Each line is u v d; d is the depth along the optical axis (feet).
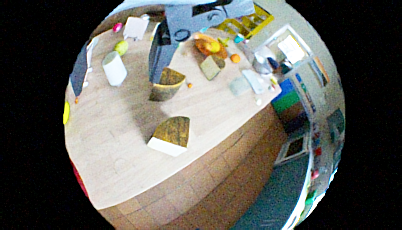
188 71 2.122
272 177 6.371
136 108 1.402
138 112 1.399
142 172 1.154
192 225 3.436
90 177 0.717
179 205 3.669
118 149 1.102
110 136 1.096
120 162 1.058
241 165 5.873
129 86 1.445
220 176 5.041
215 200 4.425
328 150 5.018
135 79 1.530
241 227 3.504
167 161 1.361
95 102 1.086
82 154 0.757
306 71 7.829
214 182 4.782
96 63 1.194
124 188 0.952
